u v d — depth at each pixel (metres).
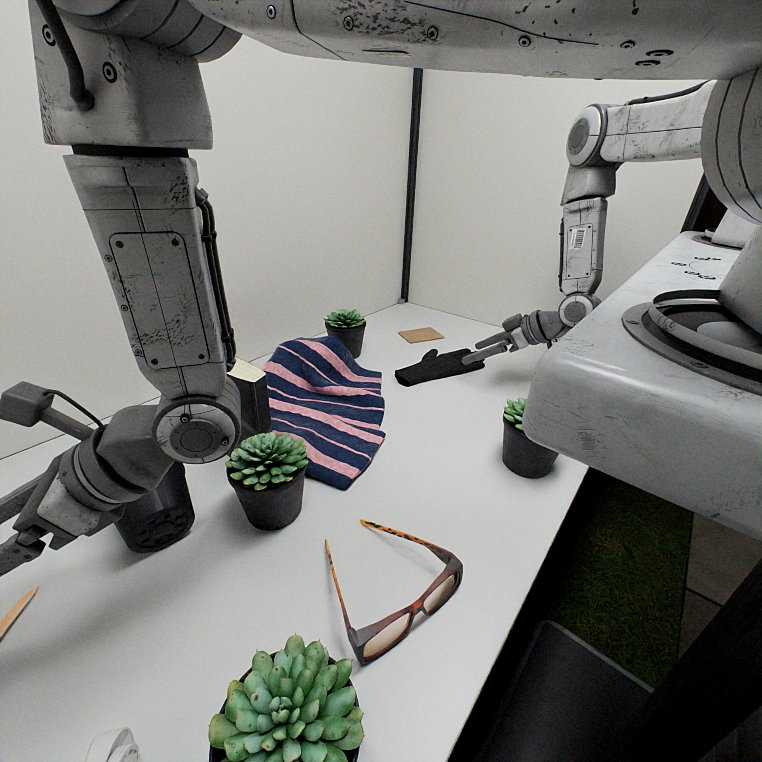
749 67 0.140
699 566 1.333
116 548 0.493
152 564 0.475
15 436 0.637
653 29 0.120
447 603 0.442
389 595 0.448
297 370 0.822
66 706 0.351
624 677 0.845
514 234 1.076
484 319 1.230
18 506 0.355
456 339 1.111
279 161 0.844
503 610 0.436
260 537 0.513
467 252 1.184
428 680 0.375
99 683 0.367
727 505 0.139
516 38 0.135
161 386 0.285
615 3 0.118
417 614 0.430
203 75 0.677
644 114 0.532
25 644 0.394
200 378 0.291
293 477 0.504
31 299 0.596
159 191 0.228
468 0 0.133
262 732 0.254
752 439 0.128
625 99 0.827
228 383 0.341
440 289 1.293
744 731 0.621
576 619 1.167
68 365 0.663
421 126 1.131
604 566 1.324
